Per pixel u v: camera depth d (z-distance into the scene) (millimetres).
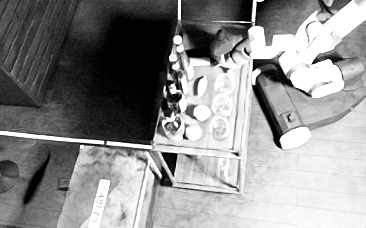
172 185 2340
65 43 3254
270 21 3044
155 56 3050
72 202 2094
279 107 2473
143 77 2973
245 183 2471
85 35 3263
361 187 2354
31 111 2979
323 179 2410
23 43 2685
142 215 2172
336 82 2335
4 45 2488
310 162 2472
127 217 2011
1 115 3003
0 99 2954
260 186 2447
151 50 3084
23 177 2724
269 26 3023
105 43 3189
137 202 2054
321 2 1821
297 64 2071
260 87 2604
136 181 2096
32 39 2809
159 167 2608
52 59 3075
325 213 2314
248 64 1883
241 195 2439
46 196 2631
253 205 2399
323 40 1521
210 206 2435
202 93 1872
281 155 2522
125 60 3076
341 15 1503
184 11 3225
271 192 2420
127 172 2129
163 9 3270
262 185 2449
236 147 1743
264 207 2383
